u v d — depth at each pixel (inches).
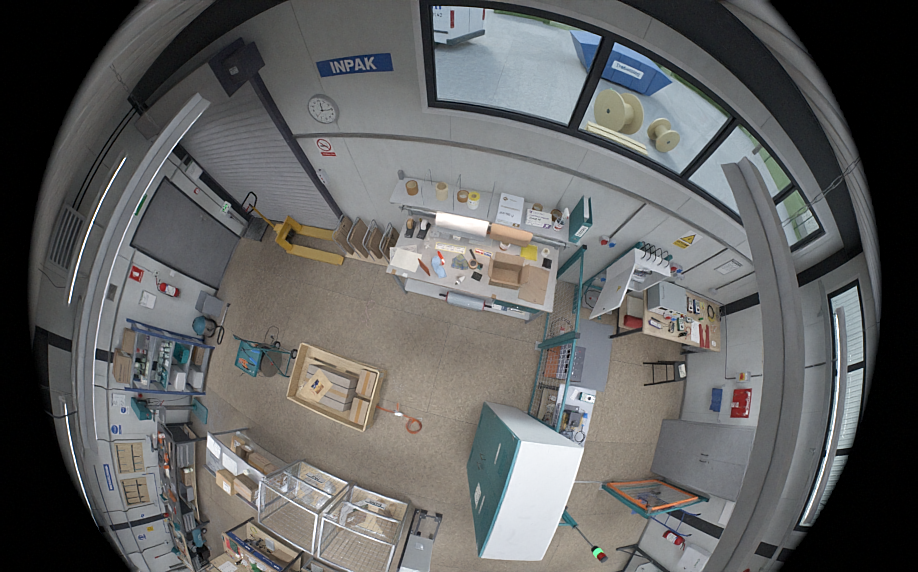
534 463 48.33
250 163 88.63
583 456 108.77
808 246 28.09
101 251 9.76
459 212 82.66
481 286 100.47
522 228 80.92
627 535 87.26
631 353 125.37
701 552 34.17
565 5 23.42
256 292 136.72
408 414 117.56
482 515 52.54
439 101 55.93
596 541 88.87
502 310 125.78
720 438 62.61
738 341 79.99
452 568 87.57
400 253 104.73
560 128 53.83
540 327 130.87
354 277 139.44
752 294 74.19
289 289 137.31
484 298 127.66
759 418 7.61
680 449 86.31
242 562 50.28
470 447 112.47
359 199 110.56
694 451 75.71
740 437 50.58
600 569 79.37
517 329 130.65
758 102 15.39
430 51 41.33
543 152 62.63
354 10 29.88
